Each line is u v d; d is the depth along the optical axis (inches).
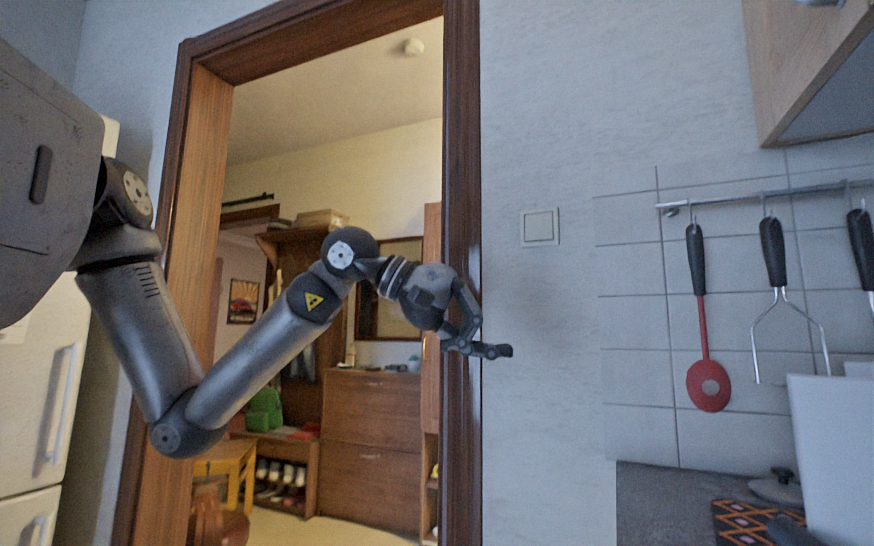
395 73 90.20
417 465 85.51
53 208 16.03
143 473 46.81
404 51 81.36
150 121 57.81
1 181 13.88
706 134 28.42
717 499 20.49
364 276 19.38
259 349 20.17
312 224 108.27
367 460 90.48
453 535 30.70
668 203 26.99
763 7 24.83
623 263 29.07
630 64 31.36
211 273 56.14
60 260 16.79
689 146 28.75
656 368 27.18
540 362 30.67
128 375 20.97
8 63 14.05
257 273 255.98
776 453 23.95
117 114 61.78
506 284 32.70
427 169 107.68
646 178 29.31
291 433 101.86
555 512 28.59
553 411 29.73
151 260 22.41
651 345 27.52
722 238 26.78
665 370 26.94
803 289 24.63
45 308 44.57
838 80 19.39
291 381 111.98
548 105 33.61
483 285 33.48
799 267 24.87
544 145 33.21
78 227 17.44
